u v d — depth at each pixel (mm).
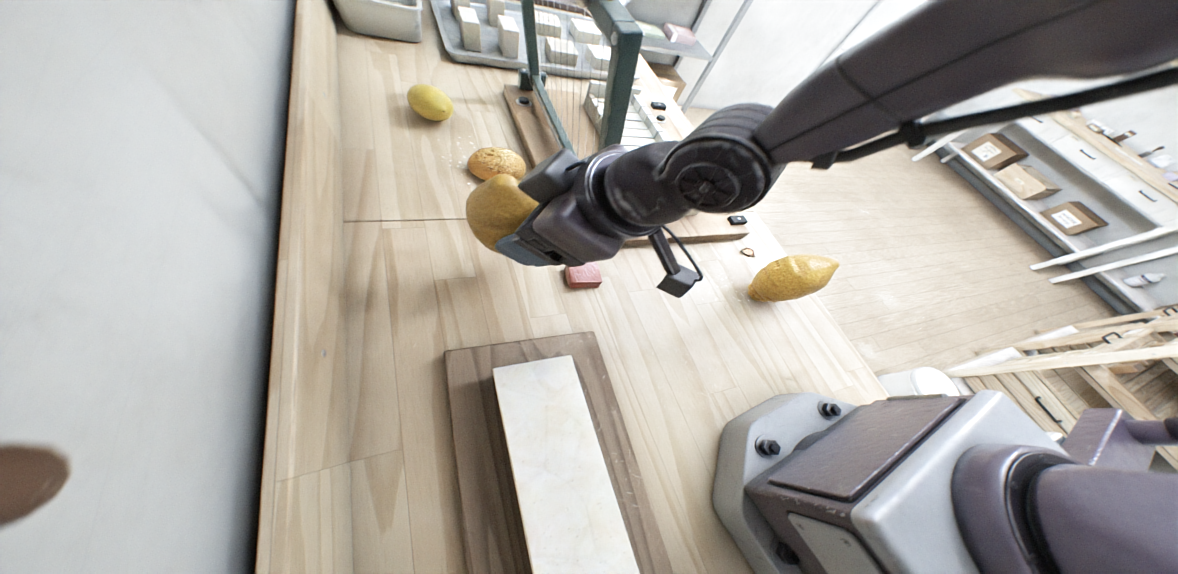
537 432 257
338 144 422
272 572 172
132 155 172
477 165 448
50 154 136
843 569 220
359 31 561
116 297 150
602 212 195
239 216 248
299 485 198
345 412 279
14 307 116
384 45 570
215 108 247
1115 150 2248
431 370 322
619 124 278
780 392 417
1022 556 176
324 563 206
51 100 141
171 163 196
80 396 129
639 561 275
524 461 245
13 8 134
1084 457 269
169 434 160
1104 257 2664
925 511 199
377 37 576
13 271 117
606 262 451
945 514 202
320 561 203
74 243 138
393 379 309
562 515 234
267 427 202
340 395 277
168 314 173
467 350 326
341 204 384
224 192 237
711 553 305
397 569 245
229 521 183
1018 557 175
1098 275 2705
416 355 325
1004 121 98
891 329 1796
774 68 2365
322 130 374
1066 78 85
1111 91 84
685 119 717
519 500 233
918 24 90
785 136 126
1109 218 2609
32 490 57
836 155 128
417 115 502
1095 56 77
